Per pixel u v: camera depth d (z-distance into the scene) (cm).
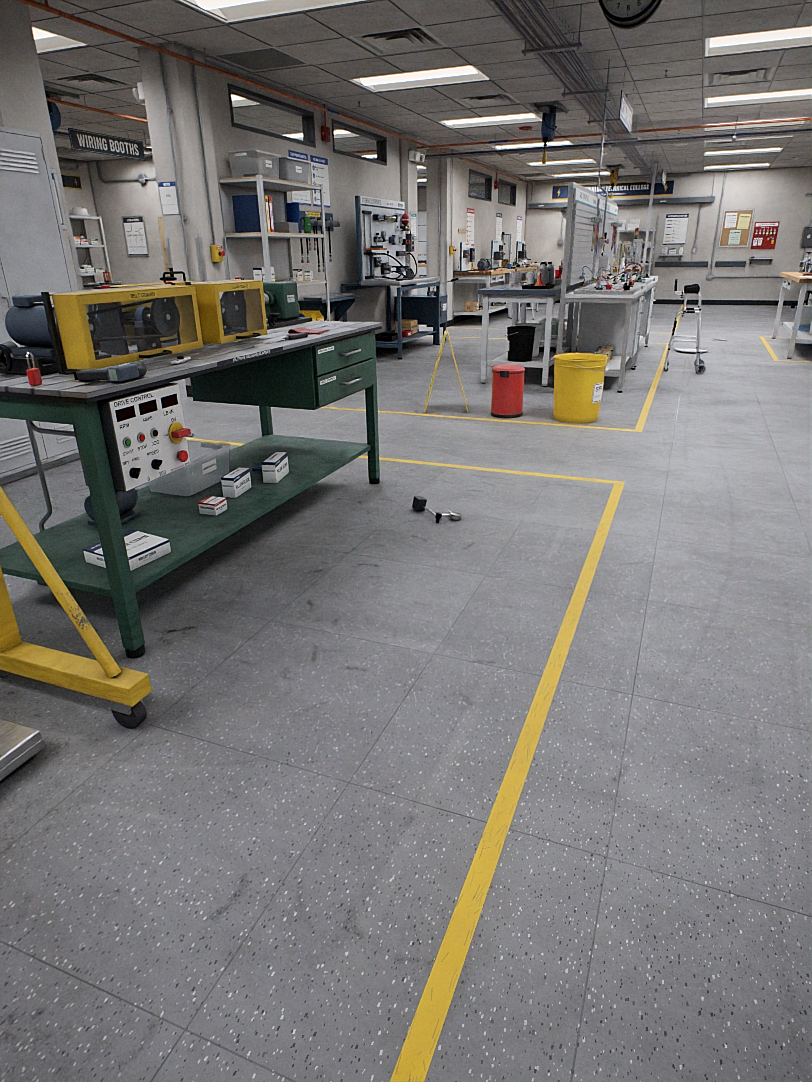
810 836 148.0
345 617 239.8
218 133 574.5
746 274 1457.6
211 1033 112.4
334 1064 107.8
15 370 209.5
